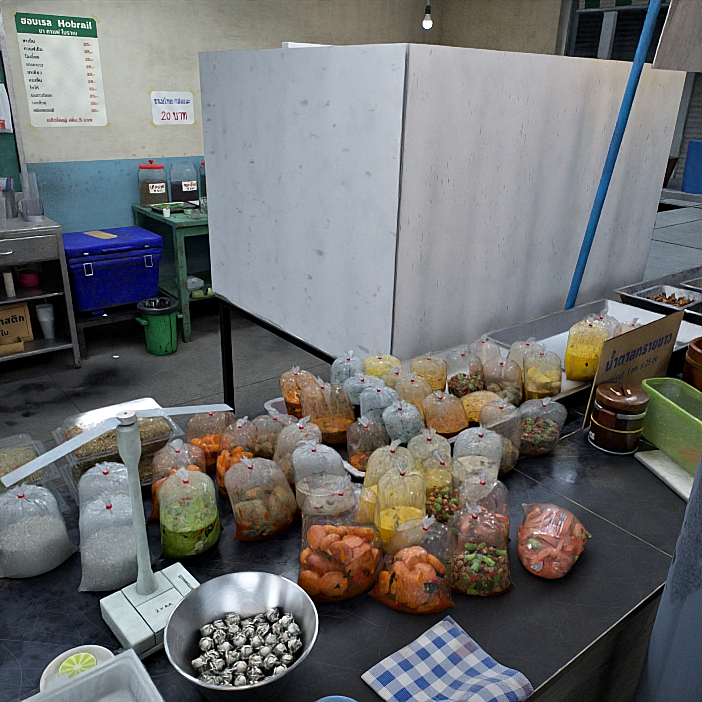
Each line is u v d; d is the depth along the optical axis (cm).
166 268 475.8
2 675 77.6
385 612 88.6
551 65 183.6
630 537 105.1
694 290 219.2
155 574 89.4
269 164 208.1
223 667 79.1
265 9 458.9
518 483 118.6
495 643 84.2
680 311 147.2
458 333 197.3
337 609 88.9
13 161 380.3
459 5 541.9
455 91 164.4
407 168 162.8
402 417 114.4
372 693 76.7
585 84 196.0
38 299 414.0
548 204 204.4
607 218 228.5
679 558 82.5
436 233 177.0
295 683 77.7
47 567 92.0
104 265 387.9
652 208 246.4
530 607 90.2
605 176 182.0
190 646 78.6
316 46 193.1
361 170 172.4
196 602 81.0
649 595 93.1
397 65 154.6
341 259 189.3
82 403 342.9
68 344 376.1
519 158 187.5
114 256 389.3
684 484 117.6
